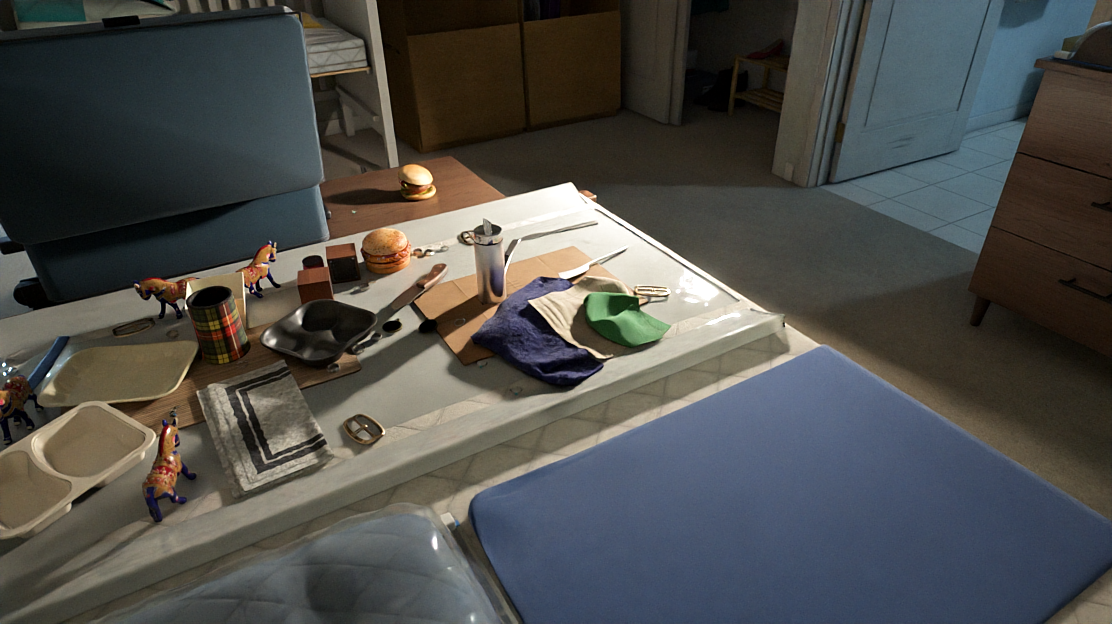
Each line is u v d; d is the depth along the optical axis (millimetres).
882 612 850
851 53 3029
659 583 887
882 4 2925
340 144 3907
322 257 1653
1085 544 927
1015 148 3716
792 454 1077
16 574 917
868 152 3334
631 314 1389
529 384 1238
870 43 2998
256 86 1475
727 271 2639
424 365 1290
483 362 1295
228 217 1687
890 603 860
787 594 872
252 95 1483
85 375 1264
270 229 1752
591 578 895
